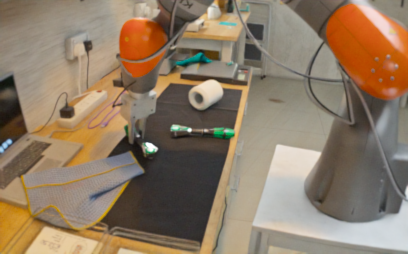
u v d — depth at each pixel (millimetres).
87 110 1220
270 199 794
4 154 908
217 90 1315
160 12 911
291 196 805
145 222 735
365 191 697
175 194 835
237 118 1255
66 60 1314
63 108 1125
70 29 1304
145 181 877
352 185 704
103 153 991
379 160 678
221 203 813
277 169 913
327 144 771
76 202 770
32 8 1026
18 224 678
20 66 1020
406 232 670
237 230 1757
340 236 674
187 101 1379
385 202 725
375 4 3550
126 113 961
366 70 579
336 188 726
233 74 1633
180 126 1111
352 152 692
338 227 701
